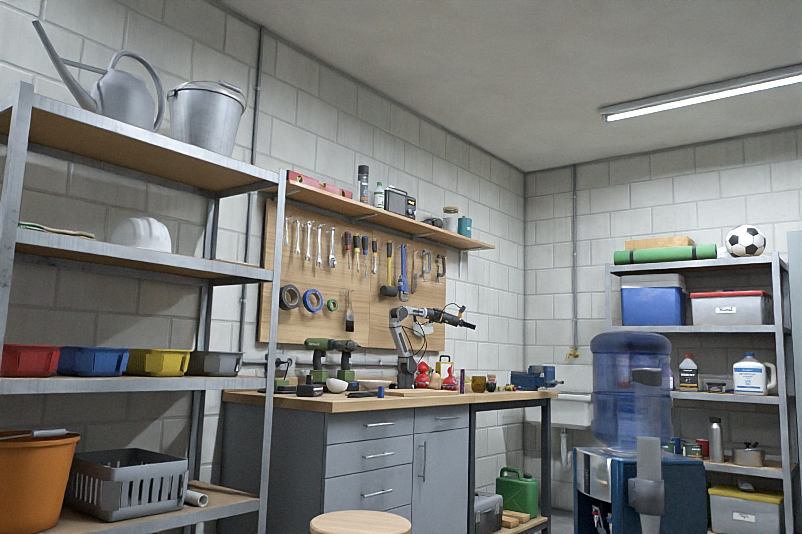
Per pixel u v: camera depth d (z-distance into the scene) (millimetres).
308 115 3207
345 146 3418
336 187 3072
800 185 3936
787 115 3828
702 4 2690
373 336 3446
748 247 3705
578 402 4218
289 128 3097
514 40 3041
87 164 2267
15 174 1672
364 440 2484
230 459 2625
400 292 3569
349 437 2403
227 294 2743
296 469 2382
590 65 3270
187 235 2603
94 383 1807
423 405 2728
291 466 2401
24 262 2080
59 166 2210
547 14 2805
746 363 3640
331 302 3126
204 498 2130
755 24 2832
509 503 3715
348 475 2386
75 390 1764
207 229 2667
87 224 2276
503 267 4765
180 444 2518
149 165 2342
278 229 2394
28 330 2097
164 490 2000
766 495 3532
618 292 4551
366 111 3580
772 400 3488
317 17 2891
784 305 3894
